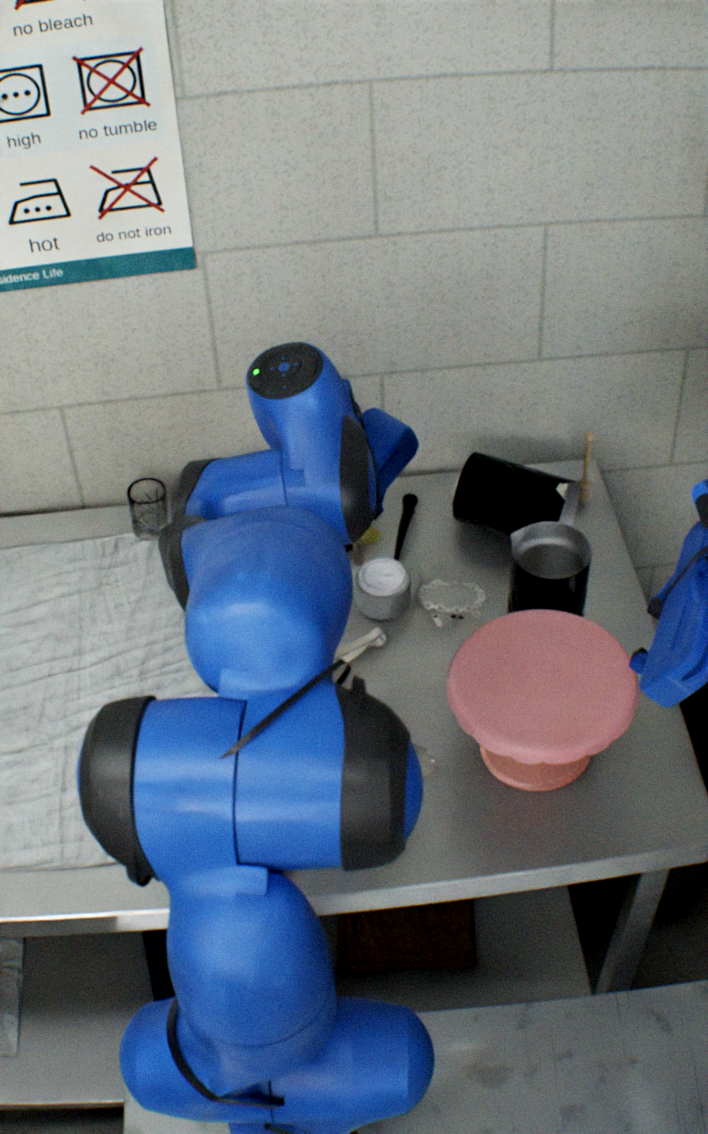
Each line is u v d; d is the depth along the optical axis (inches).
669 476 71.38
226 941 30.28
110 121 54.14
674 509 73.18
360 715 31.45
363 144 56.19
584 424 68.30
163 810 30.72
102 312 61.15
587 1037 52.20
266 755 30.70
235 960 30.14
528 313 63.15
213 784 30.49
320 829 30.47
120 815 30.90
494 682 52.36
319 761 30.64
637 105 55.54
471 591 62.42
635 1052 51.39
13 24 50.48
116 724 31.60
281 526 35.34
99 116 53.92
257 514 36.63
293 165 56.66
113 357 63.00
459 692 52.13
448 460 69.29
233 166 56.45
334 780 30.47
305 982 31.40
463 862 51.63
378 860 31.08
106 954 76.44
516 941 75.45
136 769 30.94
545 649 53.41
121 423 65.82
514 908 77.15
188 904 31.16
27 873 52.32
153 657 60.45
